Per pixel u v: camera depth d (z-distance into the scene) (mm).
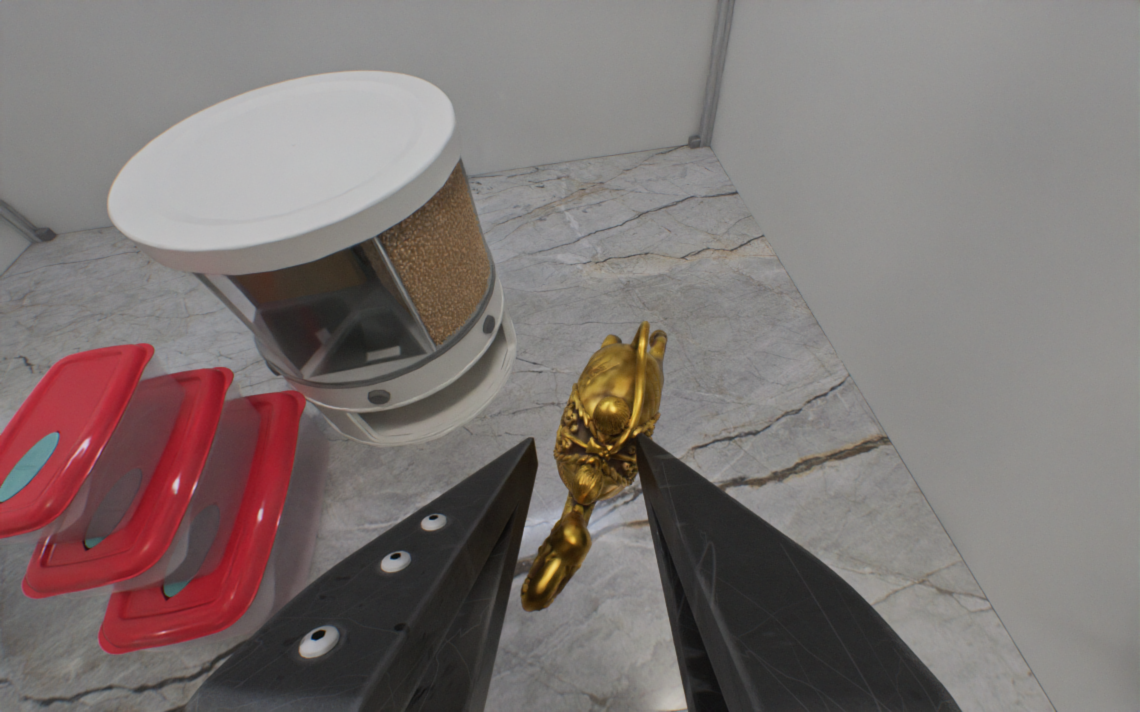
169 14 642
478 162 875
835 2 486
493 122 820
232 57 692
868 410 529
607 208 798
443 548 73
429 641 63
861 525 454
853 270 523
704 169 848
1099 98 274
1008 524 377
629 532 466
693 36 753
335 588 64
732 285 665
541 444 533
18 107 705
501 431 547
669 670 394
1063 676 350
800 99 574
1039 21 299
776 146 648
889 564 431
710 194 801
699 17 733
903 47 409
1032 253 326
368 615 59
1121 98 264
